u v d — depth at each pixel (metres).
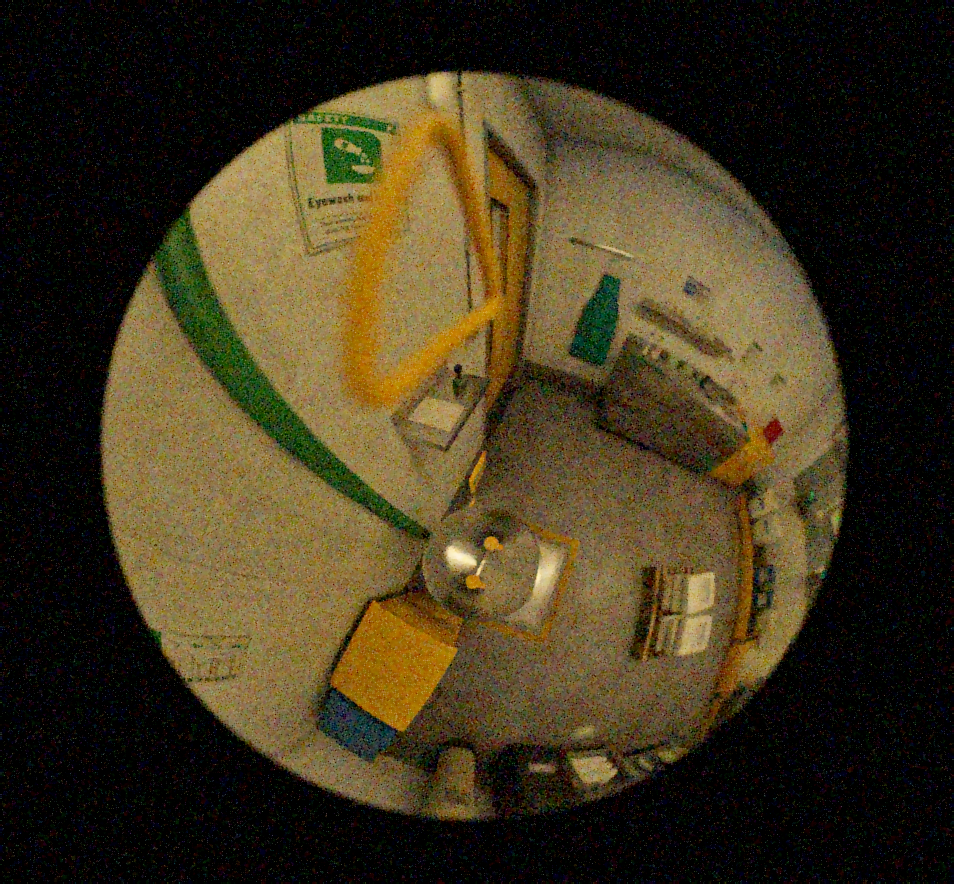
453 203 0.280
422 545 1.063
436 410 0.543
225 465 0.136
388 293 0.312
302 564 0.300
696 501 1.332
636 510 1.403
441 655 0.467
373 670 0.395
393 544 0.719
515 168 0.354
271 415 0.121
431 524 1.094
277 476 0.231
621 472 1.636
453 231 0.352
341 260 0.186
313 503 0.320
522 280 1.245
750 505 0.884
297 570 0.285
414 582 1.138
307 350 0.221
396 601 0.718
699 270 0.517
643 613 0.847
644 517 1.354
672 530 1.226
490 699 0.646
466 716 0.546
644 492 1.492
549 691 0.643
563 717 0.456
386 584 0.749
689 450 1.365
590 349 1.736
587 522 1.401
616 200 0.498
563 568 1.216
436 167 0.157
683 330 1.018
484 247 0.076
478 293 0.640
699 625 0.408
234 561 0.140
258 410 0.108
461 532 0.538
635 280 0.991
